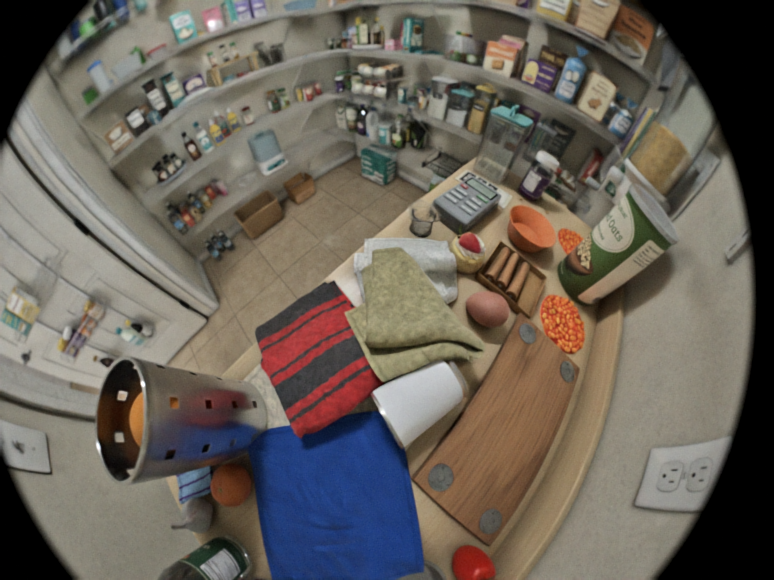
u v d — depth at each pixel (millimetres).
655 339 156
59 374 485
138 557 99
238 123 1151
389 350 277
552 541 128
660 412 100
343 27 1120
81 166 395
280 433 272
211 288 1496
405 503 227
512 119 371
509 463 227
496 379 285
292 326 330
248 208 1693
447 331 246
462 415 267
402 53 837
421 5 727
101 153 587
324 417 244
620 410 168
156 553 130
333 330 315
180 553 166
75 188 362
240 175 1484
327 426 278
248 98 1120
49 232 306
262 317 1378
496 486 215
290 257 1605
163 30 422
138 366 124
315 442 267
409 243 413
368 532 210
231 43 712
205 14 504
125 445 124
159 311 1000
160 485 243
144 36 366
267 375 305
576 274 321
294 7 709
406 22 718
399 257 341
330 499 231
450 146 1417
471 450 243
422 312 286
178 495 217
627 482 95
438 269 340
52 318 411
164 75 603
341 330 317
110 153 637
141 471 90
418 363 240
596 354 273
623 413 160
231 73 914
